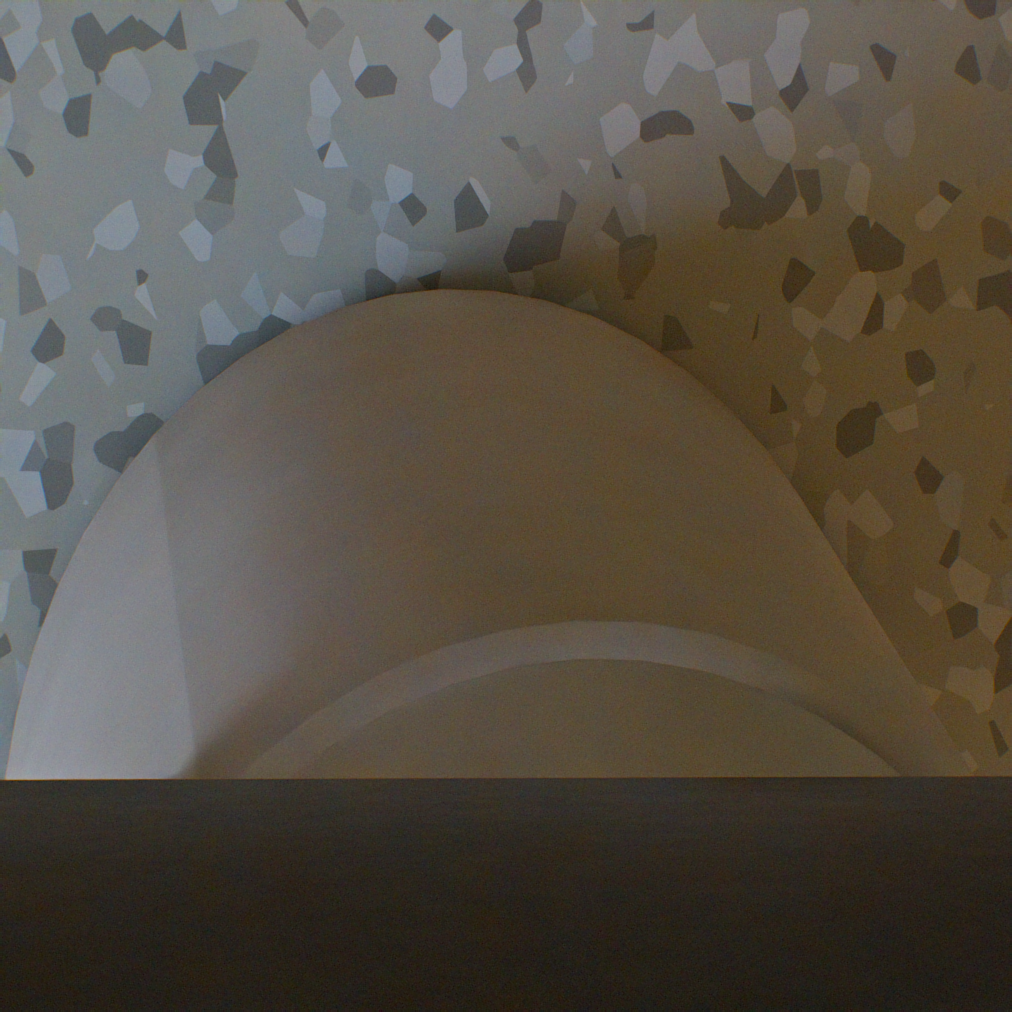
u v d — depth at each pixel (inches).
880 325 7.47
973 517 7.54
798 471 7.48
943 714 7.57
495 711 4.16
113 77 7.23
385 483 5.26
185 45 7.24
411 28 7.29
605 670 4.20
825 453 7.49
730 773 4.15
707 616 4.31
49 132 7.22
